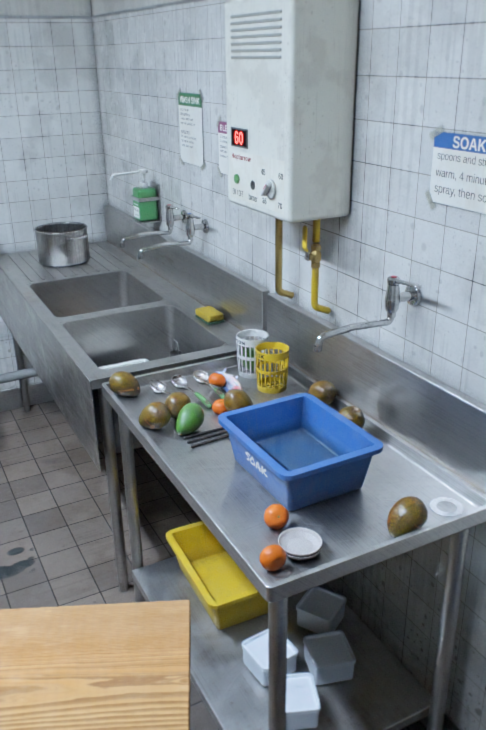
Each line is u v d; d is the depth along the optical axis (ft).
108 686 3.124
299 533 4.874
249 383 7.271
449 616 5.512
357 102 5.766
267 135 5.905
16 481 10.622
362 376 6.305
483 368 5.093
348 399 6.581
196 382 7.312
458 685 6.094
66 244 10.842
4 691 3.107
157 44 9.107
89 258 11.304
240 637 6.832
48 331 8.543
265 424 5.964
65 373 8.126
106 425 7.501
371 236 5.947
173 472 5.531
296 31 5.319
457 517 4.942
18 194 11.587
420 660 6.534
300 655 6.617
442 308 5.351
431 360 5.579
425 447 5.710
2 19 10.615
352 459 5.163
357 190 5.994
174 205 9.660
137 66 9.866
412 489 5.466
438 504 5.280
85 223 12.256
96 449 7.456
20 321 10.305
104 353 9.083
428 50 4.964
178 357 7.635
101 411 7.447
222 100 7.831
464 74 4.719
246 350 7.330
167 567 7.783
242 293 8.120
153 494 10.255
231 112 6.383
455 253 5.117
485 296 4.941
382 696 6.183
